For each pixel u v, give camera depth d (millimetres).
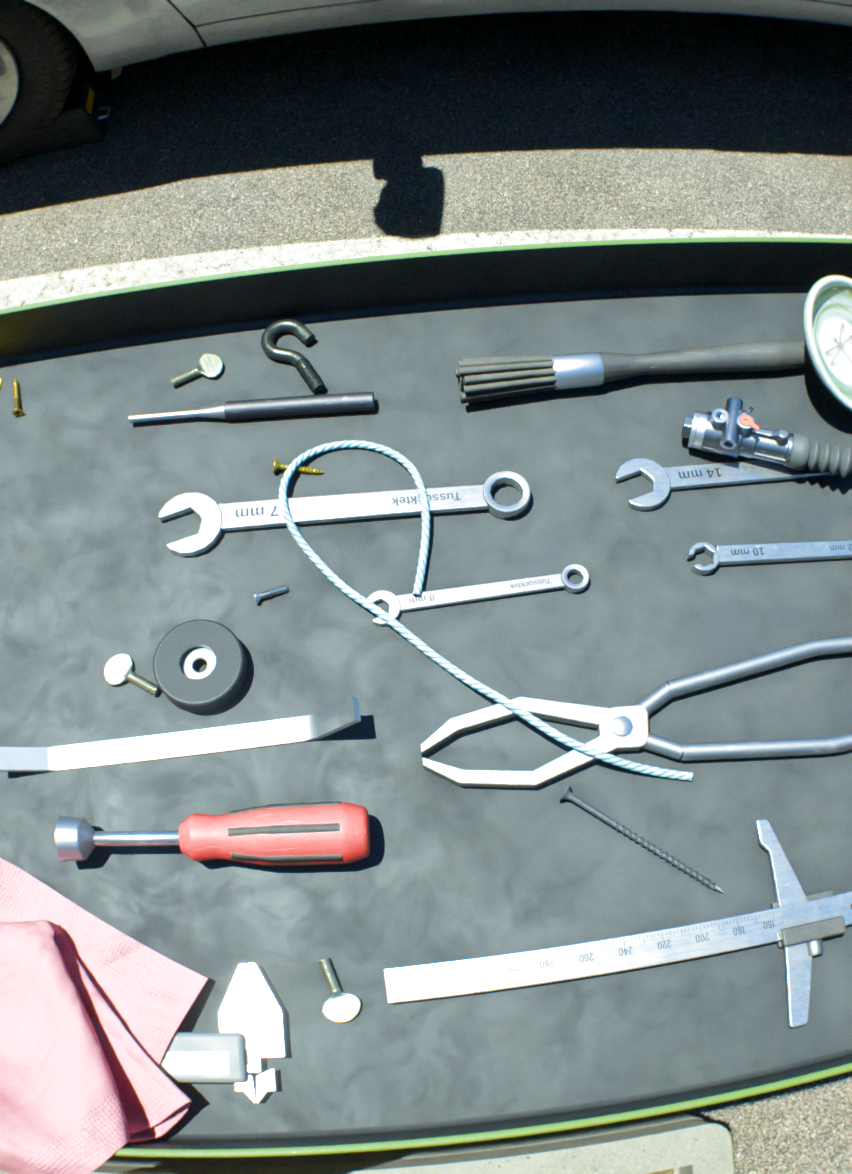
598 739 560
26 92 1669
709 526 617
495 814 556
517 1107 497
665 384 656
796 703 575
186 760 570
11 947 506
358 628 597
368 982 524
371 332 674
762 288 685
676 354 643
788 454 609
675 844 547
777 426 643
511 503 625
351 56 1962
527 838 551
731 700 577
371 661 590
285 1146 453
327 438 644
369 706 580
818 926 515
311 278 644
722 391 653
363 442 637
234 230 1775
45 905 538
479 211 1779
